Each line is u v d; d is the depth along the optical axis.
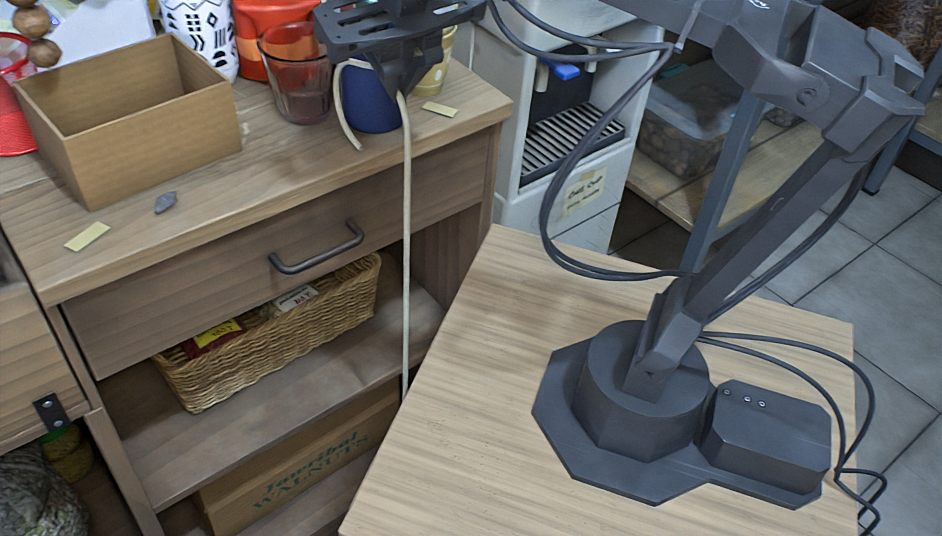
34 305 0.694
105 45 0.869
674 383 0.753
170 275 0.769
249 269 0.834
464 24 1.112
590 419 0.778
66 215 0.740
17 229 0.722
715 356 0.889
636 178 1.731
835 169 0.535
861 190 2.288
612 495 0.754
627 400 0.735
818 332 0.926
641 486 0.753
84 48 0.855
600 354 0.774
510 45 1.049
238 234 0.794
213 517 1.241
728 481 0.763
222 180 0.792
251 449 1.070
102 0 0.839
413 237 1.262
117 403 1.109
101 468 1.392
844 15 2.554
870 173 2.353
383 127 0.862
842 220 2.182
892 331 1.886
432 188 0.953
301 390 1.146
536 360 0.868
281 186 0.791
